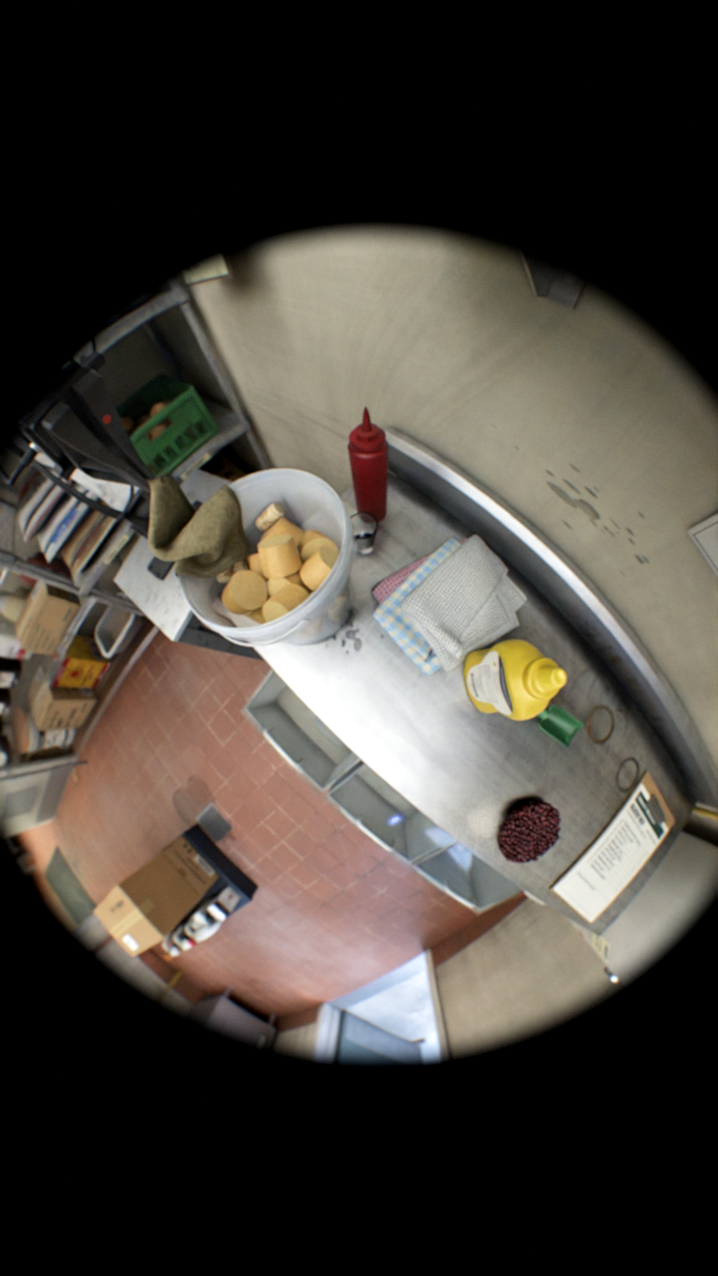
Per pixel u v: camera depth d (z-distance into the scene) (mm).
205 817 1153
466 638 363
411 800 355
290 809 1170
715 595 163
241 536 287
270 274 169
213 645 552
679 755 318
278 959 969
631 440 147
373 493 346
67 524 450
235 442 1013
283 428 620
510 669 238
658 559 209
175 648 1318
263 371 422
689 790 326
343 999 890
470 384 224
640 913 272
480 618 365
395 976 941
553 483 261
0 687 609
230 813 1163
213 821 1152
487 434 273
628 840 316
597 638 359
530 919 790
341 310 205
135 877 614
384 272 133
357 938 1017
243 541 289
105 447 110
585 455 200
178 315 318
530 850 317
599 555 283
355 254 118
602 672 378
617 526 231
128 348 397
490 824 344
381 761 365
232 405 590
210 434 639
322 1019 741
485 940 841
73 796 1135
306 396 433
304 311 226
